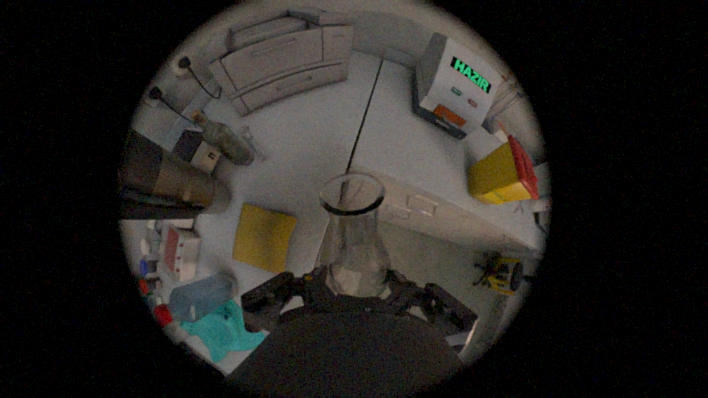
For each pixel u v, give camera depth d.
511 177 0.160
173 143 0.284
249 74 0.225
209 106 0.350
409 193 0.427
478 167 0.275
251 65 0.206
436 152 0.331
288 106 0.343
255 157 0.303
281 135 0.319
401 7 0.197
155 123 0.194
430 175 0.313
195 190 0.163
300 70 0.284
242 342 0.190
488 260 1.017
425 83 0.279
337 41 0.232
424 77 0.287
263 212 0.261
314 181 0.295
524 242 0.283
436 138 0.344
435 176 0.313
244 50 0.164
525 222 0.301
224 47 0.140
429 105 0.296
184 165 0.144
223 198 0.249
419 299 0.082
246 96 0.273
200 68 0.250
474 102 0.218
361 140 0.324
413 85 0.382
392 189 0.448
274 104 0.345
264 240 0.244
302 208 0.282
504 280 0.800
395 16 0.244
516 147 0.145
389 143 0.326
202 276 0.229
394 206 0.621
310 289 0.079
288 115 0.335
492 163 0.222
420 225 0.818
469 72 0.176
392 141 0.328
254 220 0.257
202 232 0.255
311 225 0.275
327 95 0.358
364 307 0.066
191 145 0.237
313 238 0.269
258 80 0.254
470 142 0.358
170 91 0.194
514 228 0.291
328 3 0.245
